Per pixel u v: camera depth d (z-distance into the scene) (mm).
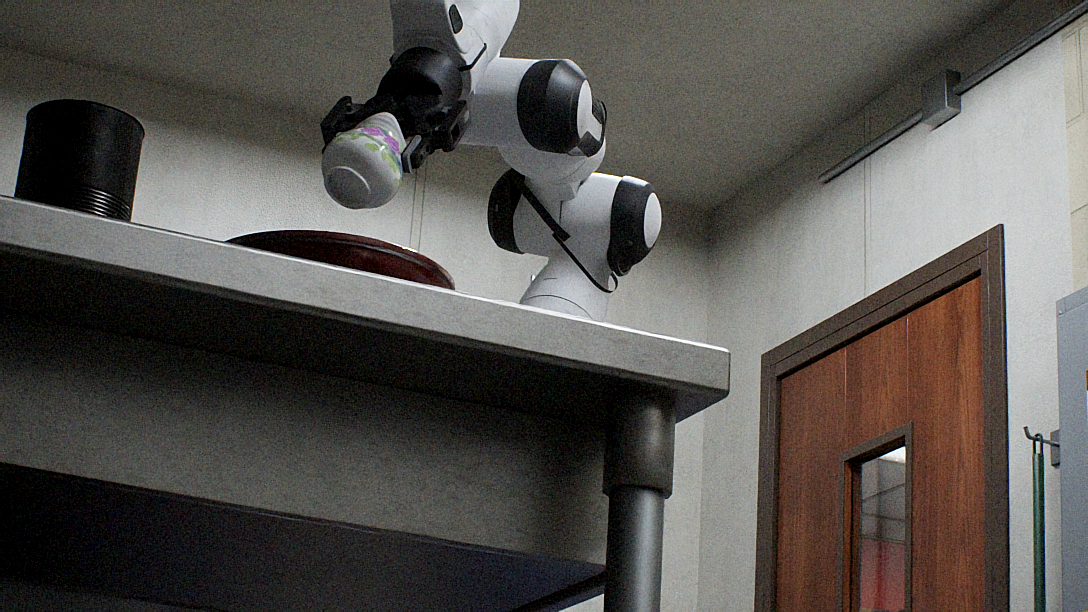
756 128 5059
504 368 1470
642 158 5268
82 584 1761
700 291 5484
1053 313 4031
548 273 2526
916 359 4477
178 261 1355
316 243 1492
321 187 5108
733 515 5108
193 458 1443
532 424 1564
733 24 4563
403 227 5170
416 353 1450
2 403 1396
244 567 1648
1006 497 4041
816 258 4979
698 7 4499
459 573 1617
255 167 5049
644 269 5431
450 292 1434
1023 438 4042
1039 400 4017
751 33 4597
